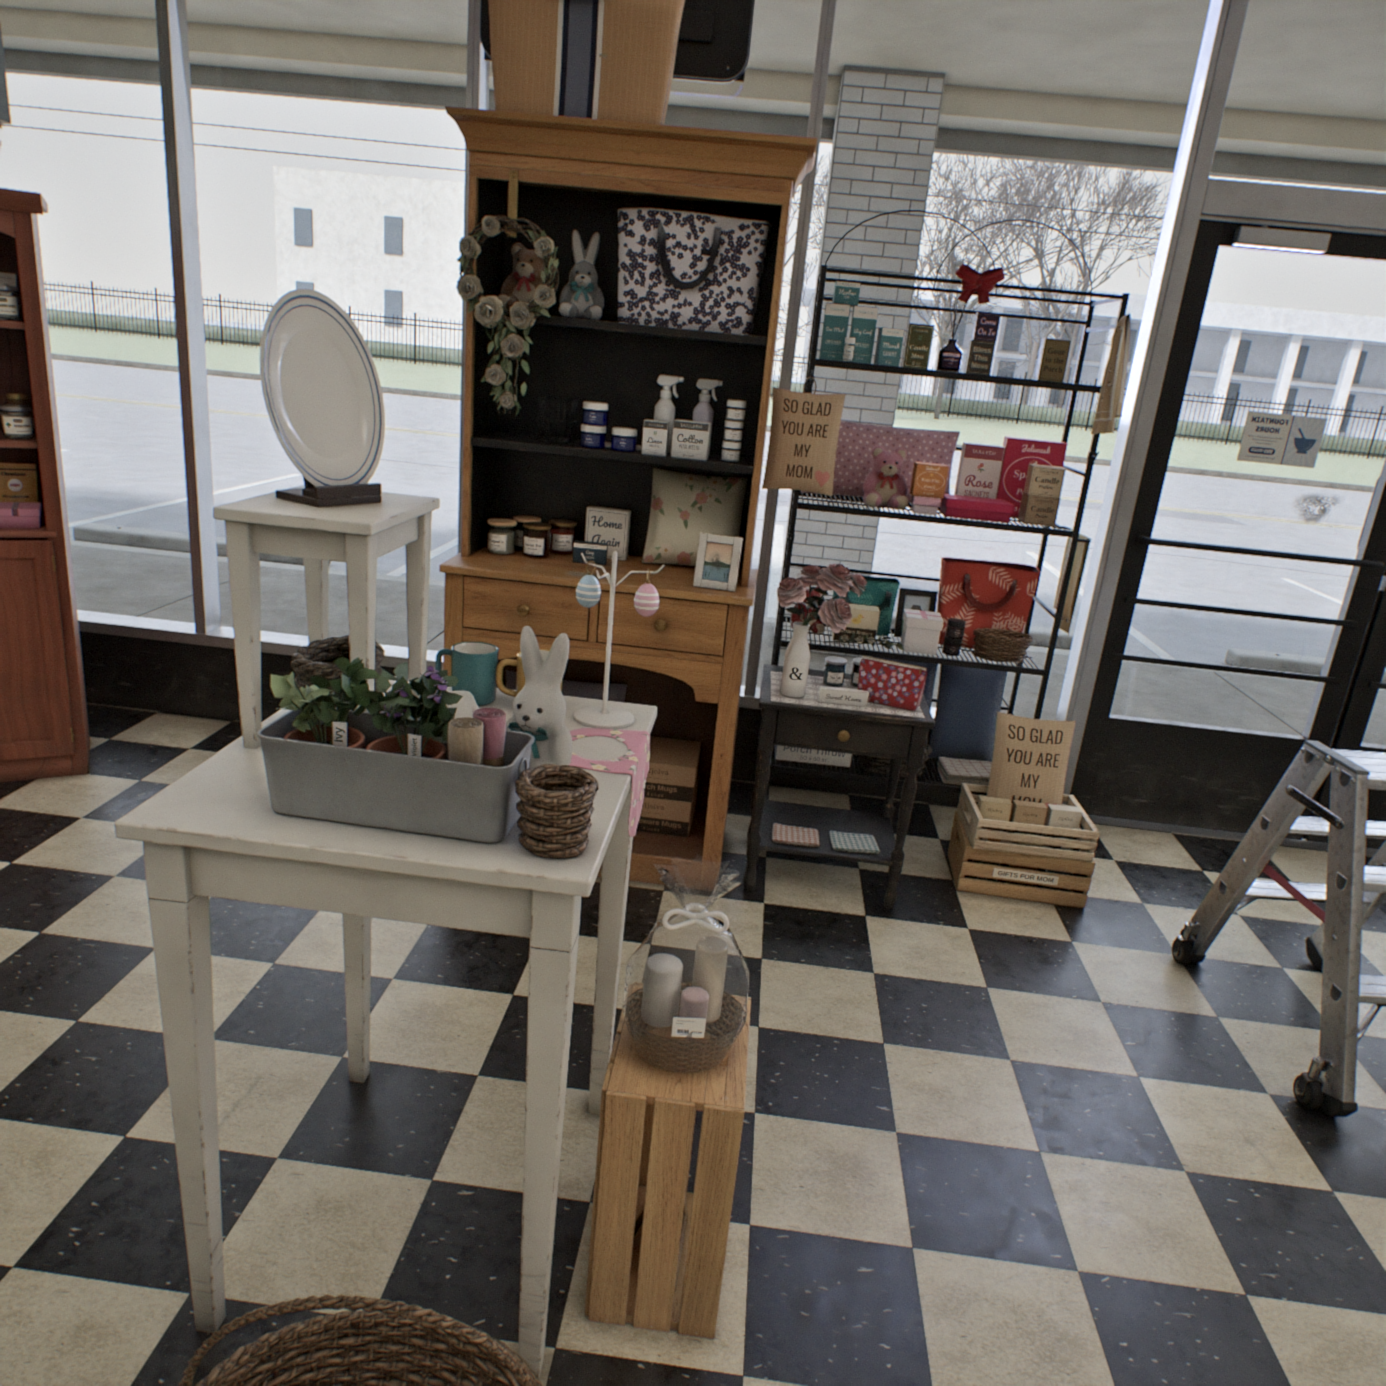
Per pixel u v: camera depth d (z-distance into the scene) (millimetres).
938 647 3500
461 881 1339
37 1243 1750
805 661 2950
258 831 1327
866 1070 2388
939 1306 1797
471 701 1588
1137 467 3498
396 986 2526
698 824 3353
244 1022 2345
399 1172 1970
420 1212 1886
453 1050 2320
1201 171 3211
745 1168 2063
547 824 1307
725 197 2637
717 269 2761
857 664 3117
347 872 1350
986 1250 1923
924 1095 2323
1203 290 3344
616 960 2042
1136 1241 1977
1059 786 3340
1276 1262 1960
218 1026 2324
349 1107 2121
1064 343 3111
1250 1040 2644
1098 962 2939
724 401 3075
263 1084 2162
